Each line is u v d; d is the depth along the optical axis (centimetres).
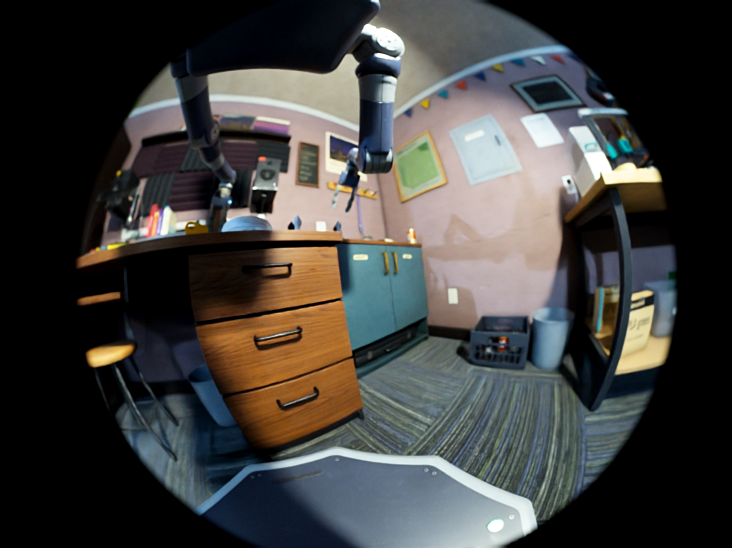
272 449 27.2
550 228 62.0
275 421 30.3
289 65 9.0
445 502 6.5
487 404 45.6
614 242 26.3
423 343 123.7
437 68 61.8
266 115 80.8
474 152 87.5
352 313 82.5
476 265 104.0
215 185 63.6
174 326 46.4
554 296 63.7
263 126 79.3
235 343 28.9
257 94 62.8
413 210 138.2
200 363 54.2
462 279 113.1
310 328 42.8
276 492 7.2
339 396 45.4
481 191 92.4
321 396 41.5
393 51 12.6
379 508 7.2
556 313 57.1
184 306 53.3
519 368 57.4
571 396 23.5
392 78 18.9
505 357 72.8
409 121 121.1
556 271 62.2
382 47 11.3
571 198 46.2
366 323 87.6
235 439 28.4
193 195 53.3
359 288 86.6
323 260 47.3
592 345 26.2
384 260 100.2
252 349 31.6
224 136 60.3
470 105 74.1
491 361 69.8
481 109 69.5
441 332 128.2
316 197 117.7
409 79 80.0
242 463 18.8
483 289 101.5
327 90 86.7
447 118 93.2
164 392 26.9
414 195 133.1
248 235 31.8
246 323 31.7
